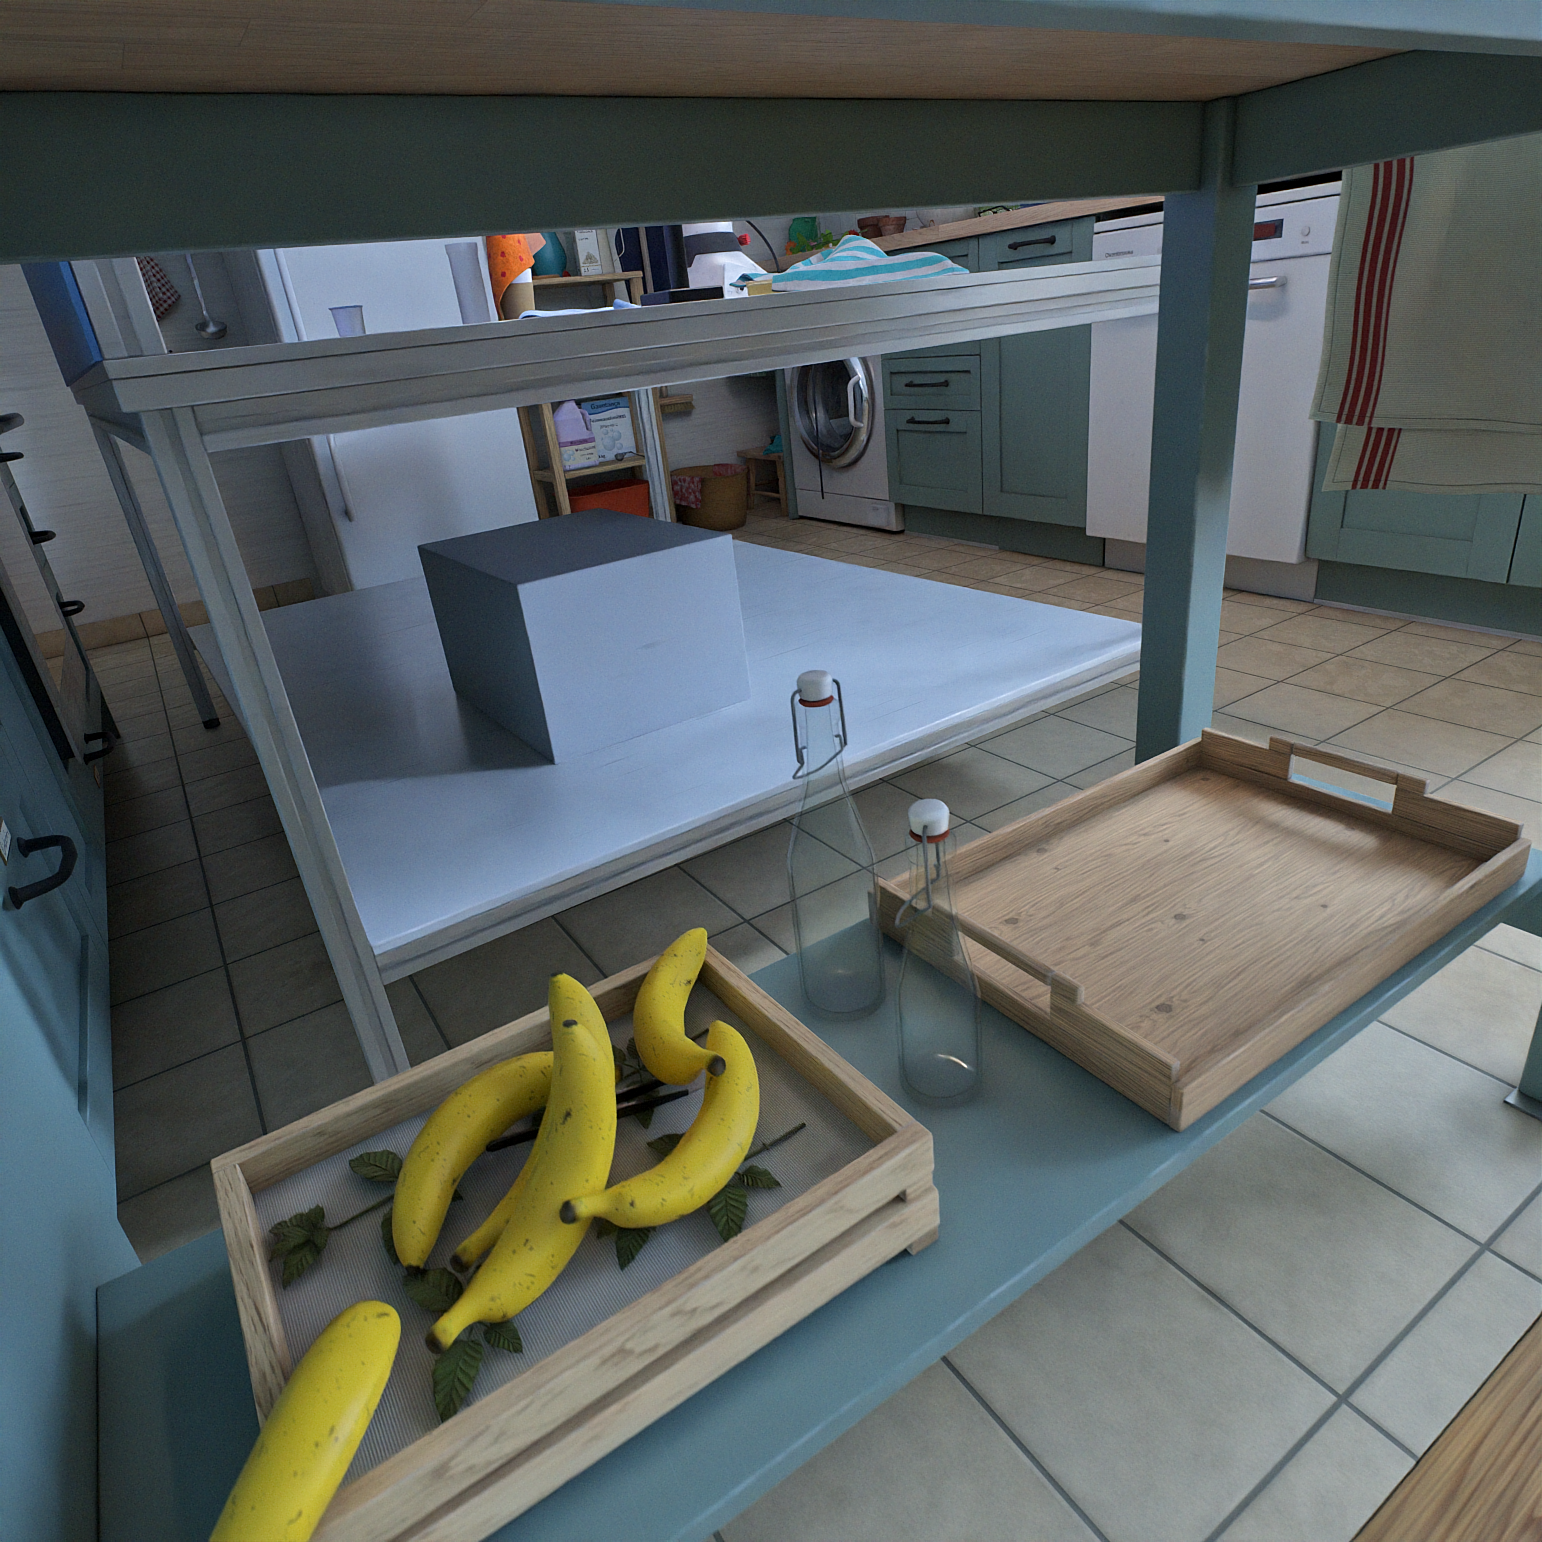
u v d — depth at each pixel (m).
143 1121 1.080
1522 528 1.825
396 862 1.078
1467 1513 0.620
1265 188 2.168
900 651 1.551
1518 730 1.585
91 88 0.473
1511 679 1.768
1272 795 1.001
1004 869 0.926
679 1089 0.636
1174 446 1.003
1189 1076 0.624
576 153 0.603
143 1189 0.989
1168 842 0.939
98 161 0.485
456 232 0.581
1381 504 2.026
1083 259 2.419
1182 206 0.919
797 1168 0.567
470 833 1.124
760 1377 0.513
